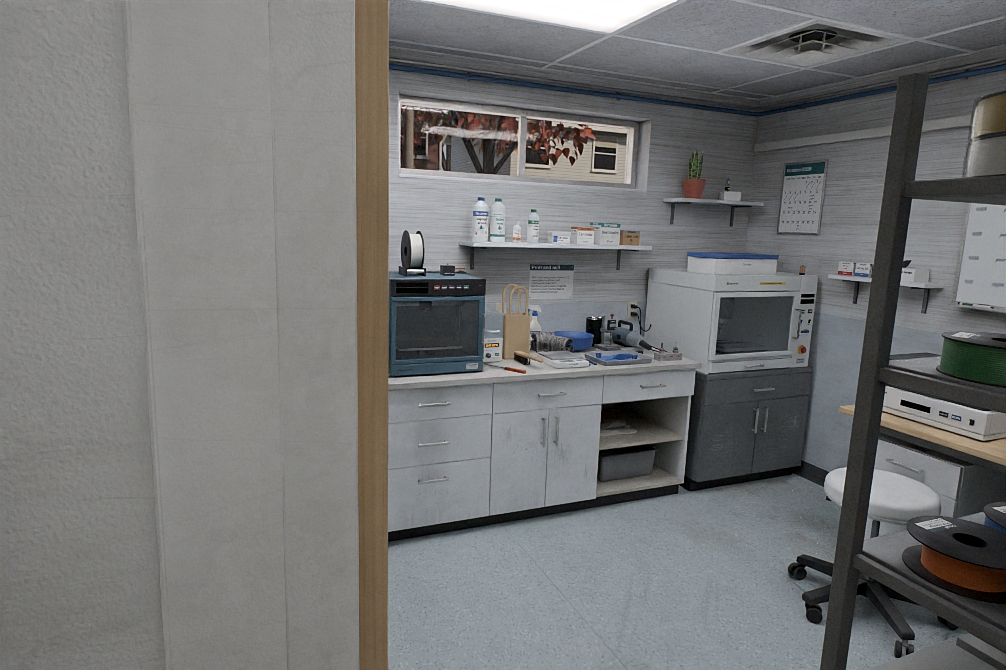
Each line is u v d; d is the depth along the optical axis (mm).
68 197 243
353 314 282
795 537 3191
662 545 3064
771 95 4060
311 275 272
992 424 2452
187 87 243
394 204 3385
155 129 241
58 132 239
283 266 267
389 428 2853
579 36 2955
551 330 3893
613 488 3477
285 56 254
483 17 2730
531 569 2811
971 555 1113
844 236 3667
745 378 3652
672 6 2505
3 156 233
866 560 1221
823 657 1306
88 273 250
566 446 3246
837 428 3757
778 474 3982
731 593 2676
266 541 284
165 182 245
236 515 277
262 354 270
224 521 276
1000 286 2916
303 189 265
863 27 2680
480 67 3441
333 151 267
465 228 3564
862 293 3574
